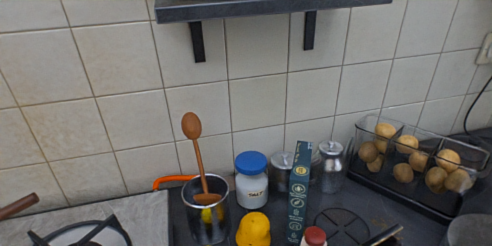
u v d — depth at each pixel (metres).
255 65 0.675
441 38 0.760
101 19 0.552
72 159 0.689
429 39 0.752
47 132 0.641
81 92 0.614
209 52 0.634
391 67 0.772
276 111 0.756
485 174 0.740
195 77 0.656
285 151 0.783
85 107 0.632
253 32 0.634
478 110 0.940
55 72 0.581
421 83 0.823
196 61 0.632
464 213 0.687
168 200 0.652
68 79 0.594
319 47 0.690
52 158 0.676
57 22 0.538
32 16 0.524
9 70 0.560
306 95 0.752
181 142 0.736
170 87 0.656
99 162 0.711
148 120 0.683
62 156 0.679
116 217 0.564
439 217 0.658
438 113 0.903
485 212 0.687
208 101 0.695
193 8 0.423
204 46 0.625
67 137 0.658
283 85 0.721
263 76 0.696
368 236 0.643
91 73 0.599
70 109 0.627
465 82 0.862
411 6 0.691
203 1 0.440
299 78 0.721
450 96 0.878
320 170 0.733
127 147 0.707
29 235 0.529
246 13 0.444
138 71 0.619
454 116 0.928
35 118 0.619
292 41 0.666
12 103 0.592
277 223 0.684
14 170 0.669
